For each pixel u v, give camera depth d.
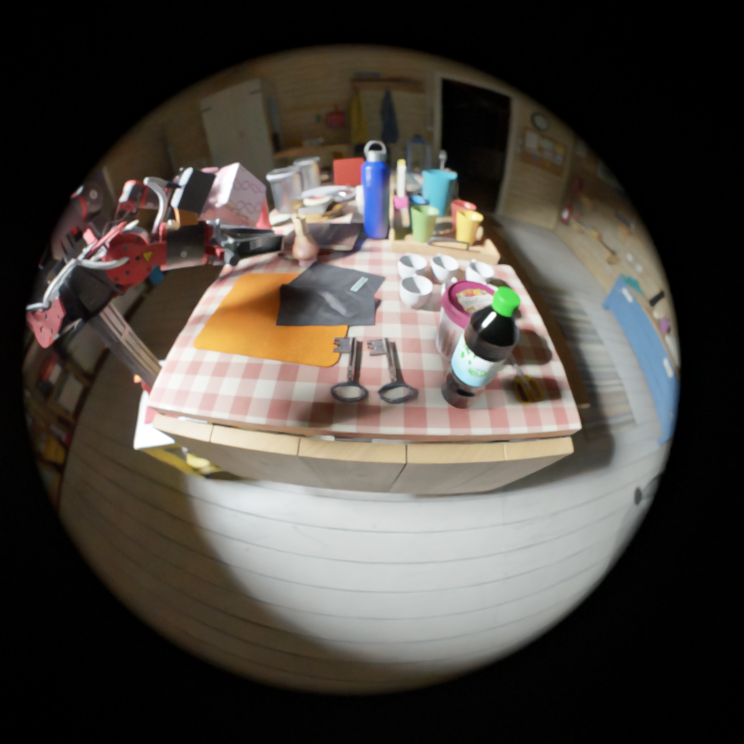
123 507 0.868
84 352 1.284
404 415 0.368
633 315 1.158
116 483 0.947
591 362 1.247
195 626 0.538
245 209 0.493
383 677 0.426
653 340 0.916
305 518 0.918
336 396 0.383
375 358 0.432
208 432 0.404
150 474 1.006
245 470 0.618
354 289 0.534
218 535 0.857
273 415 0.379
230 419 0.380
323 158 2.422
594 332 1.403
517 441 0.359
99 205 0.293
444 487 0.575
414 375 0.408
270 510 0.938
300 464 0.435
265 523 0.903
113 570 0.600
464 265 0.595
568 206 1.977
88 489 0.881
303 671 0.454
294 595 0.715
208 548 0.815
